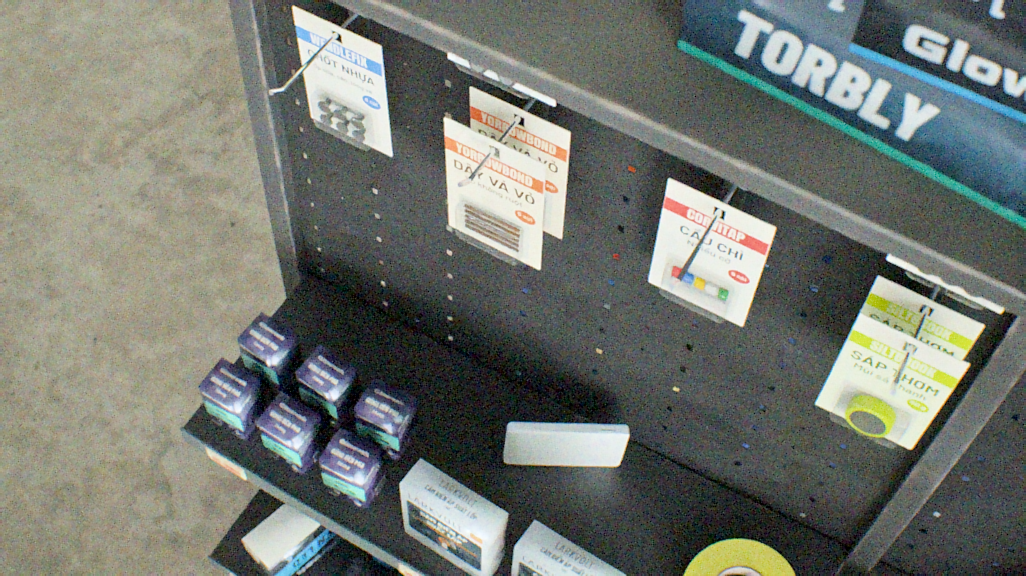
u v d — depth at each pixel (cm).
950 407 121.3
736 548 149.4
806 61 70.5
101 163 303.2
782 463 146.0
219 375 154.5
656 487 156.9
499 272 148.8
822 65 69.9
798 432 139.4
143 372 268.1
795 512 152.9
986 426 120.3
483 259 148.6
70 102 315.0
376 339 169.4
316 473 156.9
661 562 150.5
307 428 150.5
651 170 120.6
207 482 252.8
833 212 69.4
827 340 124.5
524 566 139.0
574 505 155.2
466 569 148.8
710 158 71.8
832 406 117.6
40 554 240.2
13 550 240.3
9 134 308.0
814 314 122.7
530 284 147.0
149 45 327.8
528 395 164.8
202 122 311.9
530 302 149.9
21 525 243.9
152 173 301.7
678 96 73.7
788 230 116.0
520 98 123.4
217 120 312.4
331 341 169.0
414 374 166.3
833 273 116.8
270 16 136.4
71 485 250.4
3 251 286.1
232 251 288.6
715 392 142.5
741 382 138.2
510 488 156.5
